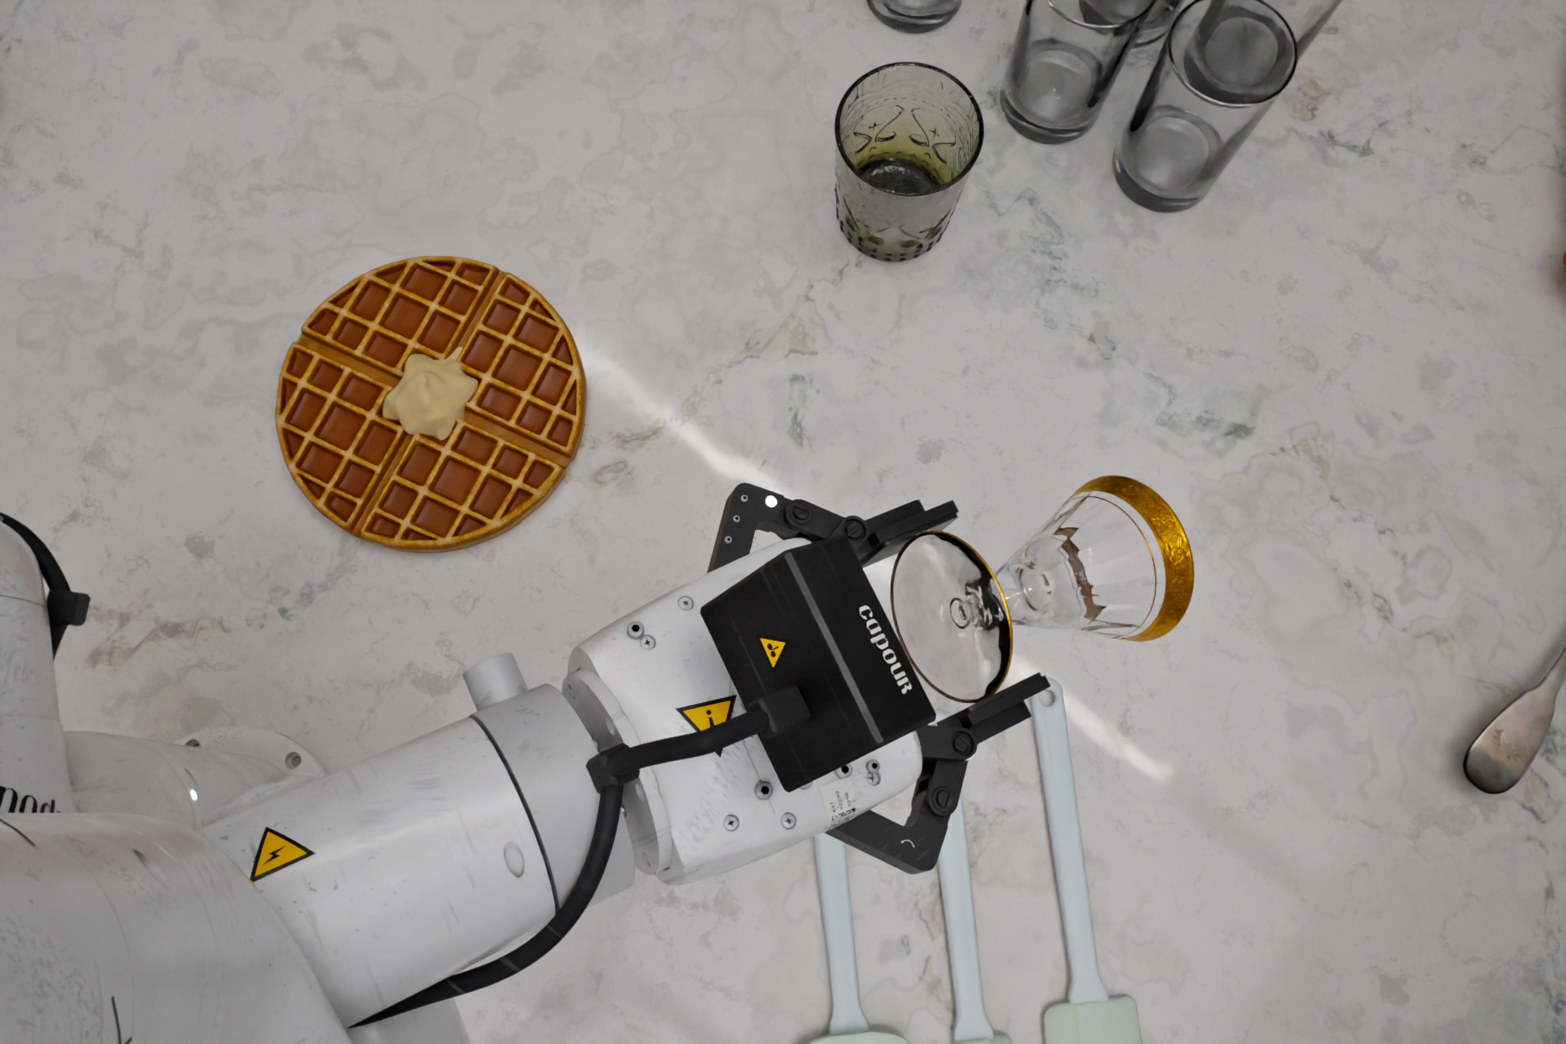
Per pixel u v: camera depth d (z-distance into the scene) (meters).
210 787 0.576
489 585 0.730
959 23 0.818
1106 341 0.767
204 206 0.785
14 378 0.758
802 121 0.801
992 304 0.773
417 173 0.791
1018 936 0.686
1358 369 0.764
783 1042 0.673
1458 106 0.806
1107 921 0.688
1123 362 0.764
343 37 0.813
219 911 0.315
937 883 0.692
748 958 0.683
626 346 0.765
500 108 0.802
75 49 0.810
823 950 0.684
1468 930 0.688
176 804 0.535
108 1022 0.255
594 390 0.758
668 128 0.799
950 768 0.482
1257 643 0.725
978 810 0.702
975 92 0.807
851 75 0.809
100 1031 0.252
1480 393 0.761
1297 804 0.704
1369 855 0.697
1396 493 0.746
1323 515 0.743
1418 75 0.811
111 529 0.736
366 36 0.814
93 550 0.733
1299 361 0.765
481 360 0.750
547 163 0.793
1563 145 0.800
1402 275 0.779
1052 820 0.693
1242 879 0.694
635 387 0.759
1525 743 0.690
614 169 0.792
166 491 0.742
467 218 0.784
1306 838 0.699
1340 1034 0.676
